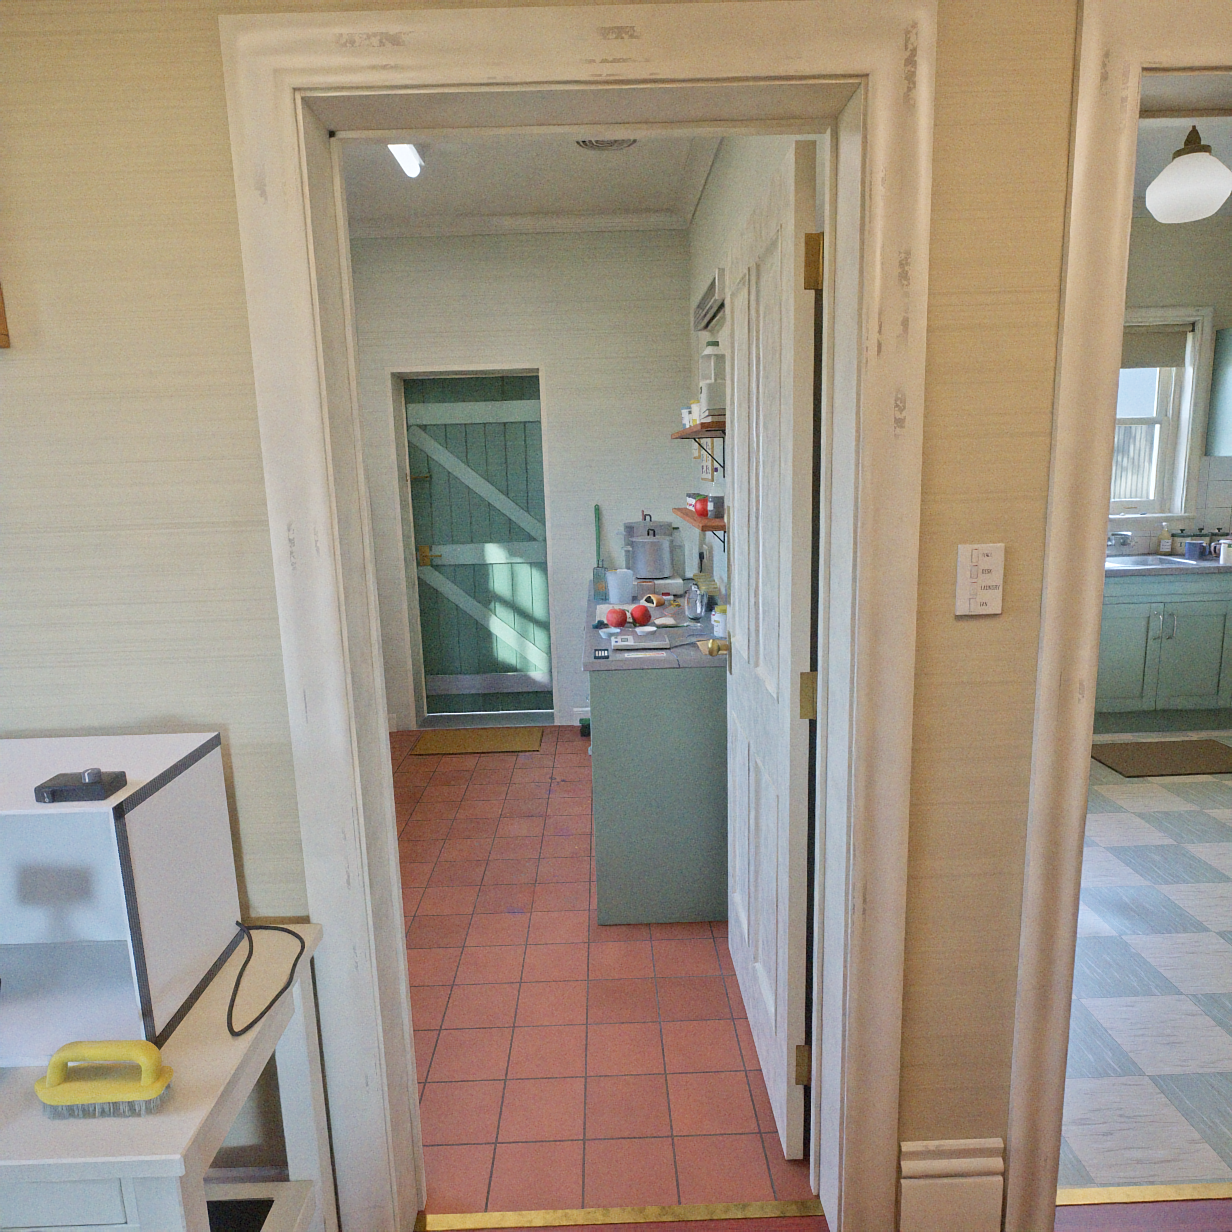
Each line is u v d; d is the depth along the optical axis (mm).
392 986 1590
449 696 5192
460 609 5096
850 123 1306
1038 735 1415
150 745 1288
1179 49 1232
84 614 1368
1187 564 4302
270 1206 1398
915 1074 1546
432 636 5123
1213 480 4747
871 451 1328
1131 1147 1835
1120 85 1242
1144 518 4753
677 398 4626
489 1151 1878
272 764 1419
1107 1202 1700
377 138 1371
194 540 1350
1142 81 1269
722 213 3318
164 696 1395
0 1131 1003
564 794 3907
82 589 1361
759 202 1780
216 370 1304
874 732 1415
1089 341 1305
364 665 1474
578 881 3087
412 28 1205
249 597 1368
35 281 1276
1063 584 1366
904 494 1336
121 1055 1013
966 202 1278
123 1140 984
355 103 1266
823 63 1227
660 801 2714
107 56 1222
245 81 1215
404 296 4508
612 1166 1828
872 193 1260
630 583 3798
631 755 2685
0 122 1236
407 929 2798
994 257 1292
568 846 3373
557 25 1208
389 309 4518
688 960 2577
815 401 1995
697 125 1372
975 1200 1576
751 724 2086
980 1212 1581
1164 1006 2296
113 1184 996
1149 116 1380
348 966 1476
